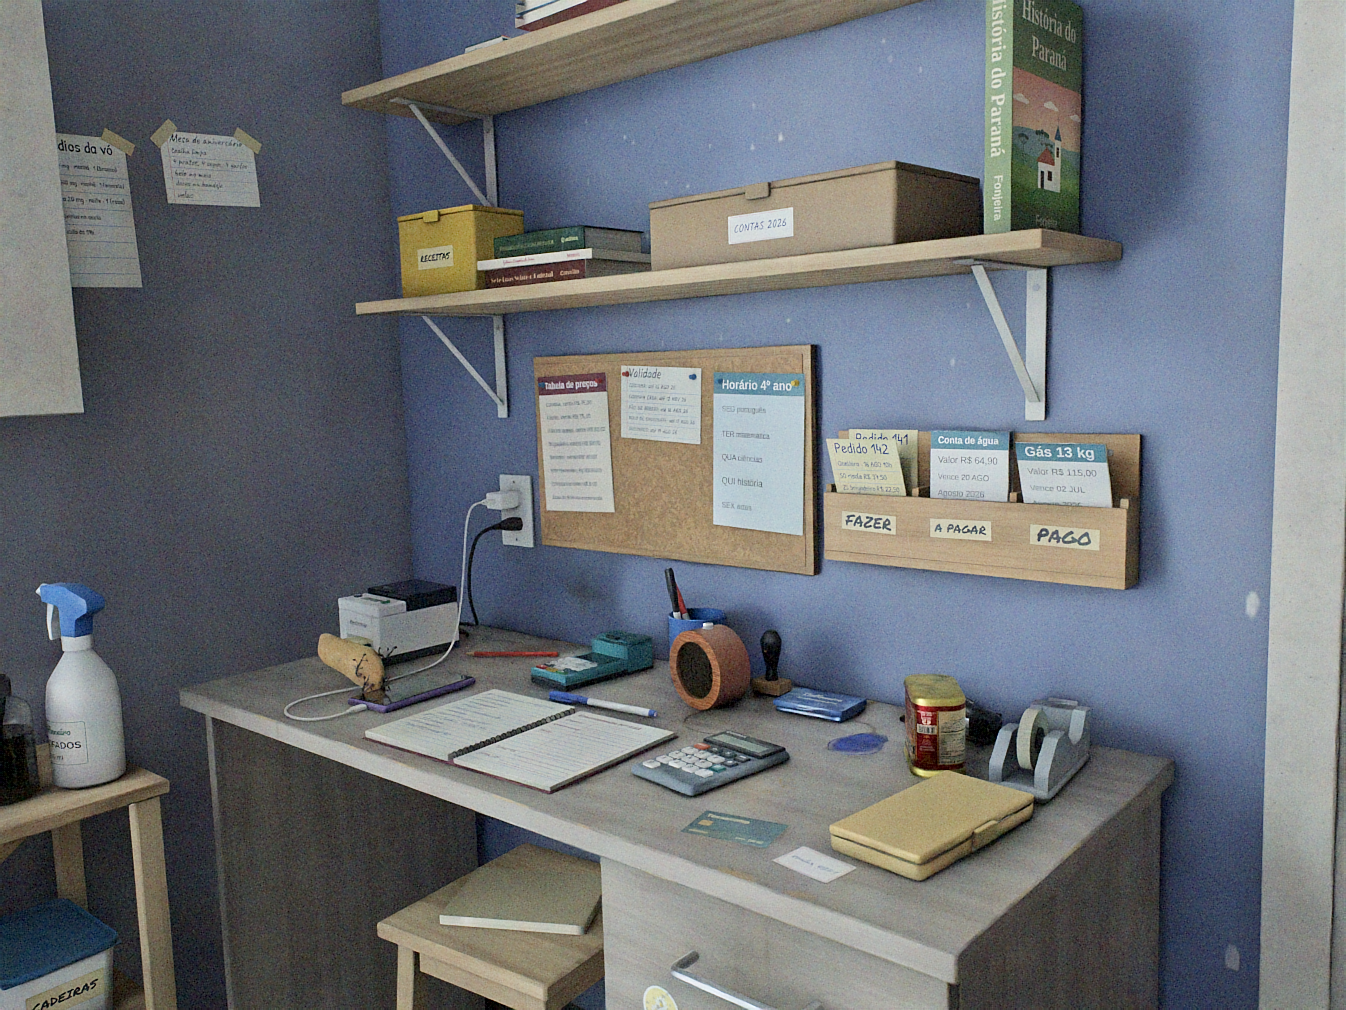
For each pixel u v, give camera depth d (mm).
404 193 1957
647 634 1695
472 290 1617
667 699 1448
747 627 1567
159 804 1420
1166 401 1170
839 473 1380
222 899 1627
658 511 1626
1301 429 1082
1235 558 1144
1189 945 1219
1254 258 1102
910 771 1164
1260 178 1091
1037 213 1109
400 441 2029
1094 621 1245
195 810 1777
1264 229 1094
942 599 1364
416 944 1462
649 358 1606
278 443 1848
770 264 1215
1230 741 1167
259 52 1787
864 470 1354
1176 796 1209
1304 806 1119
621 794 1129
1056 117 1130
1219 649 1164
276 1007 1694
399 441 2028
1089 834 1004
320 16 1864
